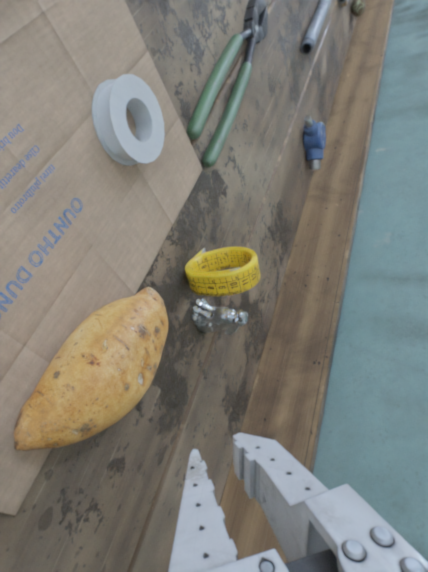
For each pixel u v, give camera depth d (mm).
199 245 352
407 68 842
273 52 497
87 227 228
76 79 216
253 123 450
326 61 754
